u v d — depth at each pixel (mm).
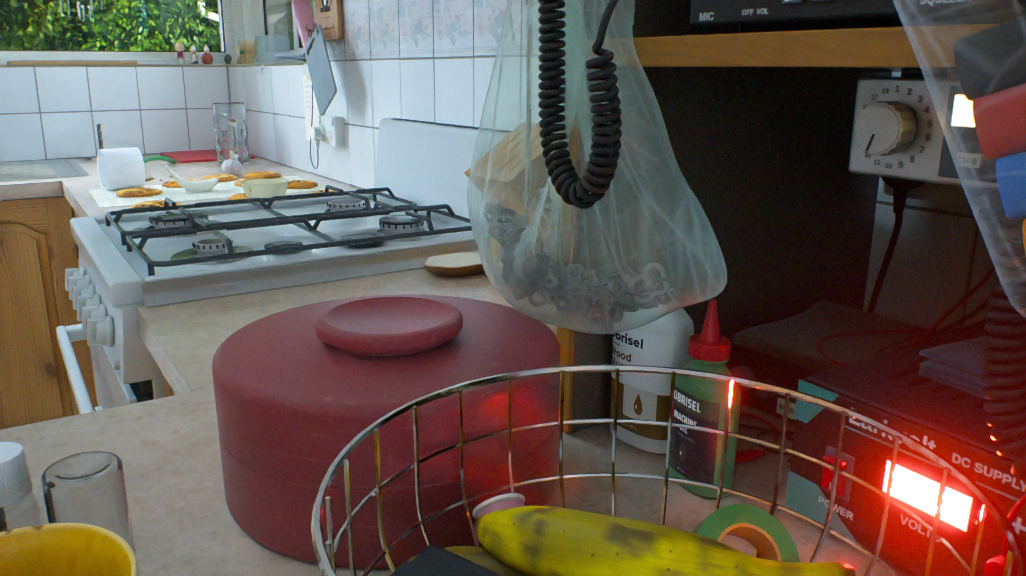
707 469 536
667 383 589
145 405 690
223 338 865
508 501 439
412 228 1310
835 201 768
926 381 491
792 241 745
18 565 331
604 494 549
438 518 461
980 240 739
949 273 769
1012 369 322
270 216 1492
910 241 798
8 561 329
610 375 651
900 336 674
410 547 460
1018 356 320
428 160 1505
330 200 1649
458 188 1415
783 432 436
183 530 502
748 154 684
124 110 2709
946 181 403
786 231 736
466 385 439
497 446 470
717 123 655
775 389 437
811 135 726
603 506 534
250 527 487
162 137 2795
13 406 2179
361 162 1949
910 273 803
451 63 1518
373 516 452
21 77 2519
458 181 1414
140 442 621
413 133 1554
